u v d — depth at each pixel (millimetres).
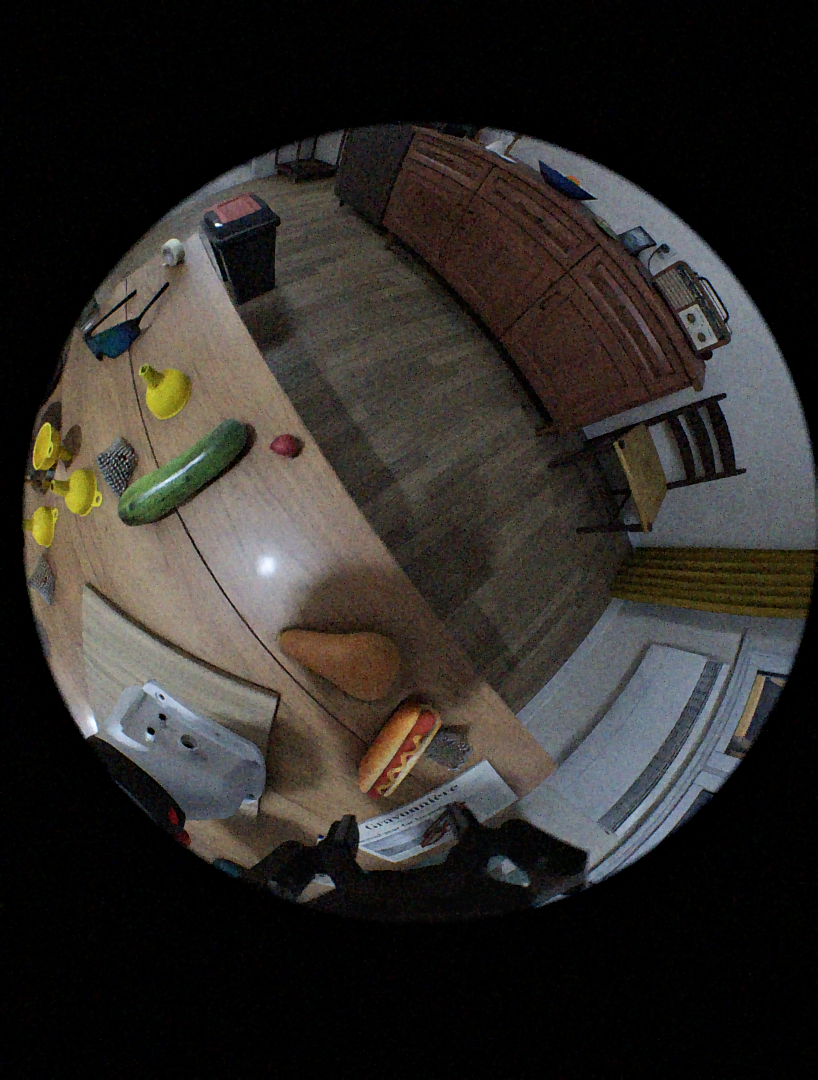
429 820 269
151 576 196
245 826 180
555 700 1135
